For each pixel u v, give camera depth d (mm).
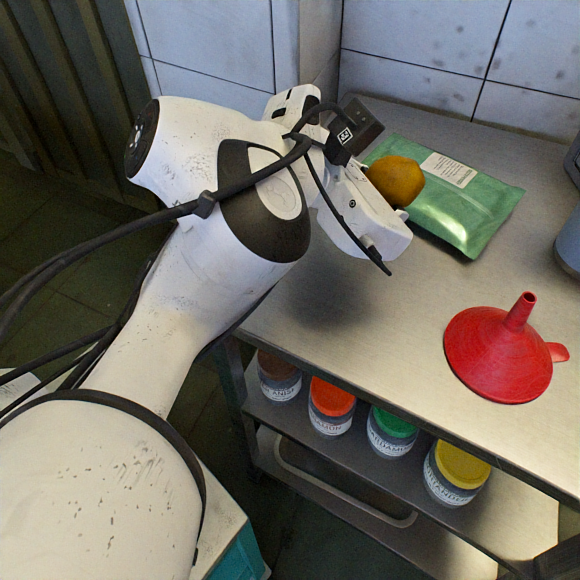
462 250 633
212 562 648
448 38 788
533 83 775
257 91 820
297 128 444
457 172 704
